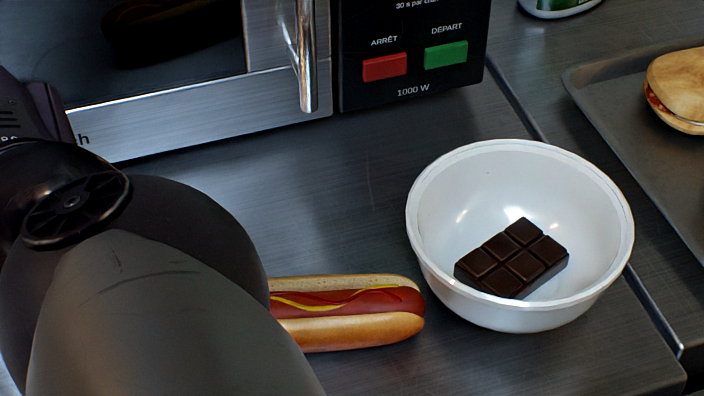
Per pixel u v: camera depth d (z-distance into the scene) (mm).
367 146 720
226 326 215
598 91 763
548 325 568
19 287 254
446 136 728
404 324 578
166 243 254
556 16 824
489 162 637
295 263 643
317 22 655
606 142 726
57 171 286
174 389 192
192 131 684
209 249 260
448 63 713
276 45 657
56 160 293
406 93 725
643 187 671
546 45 806
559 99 759
